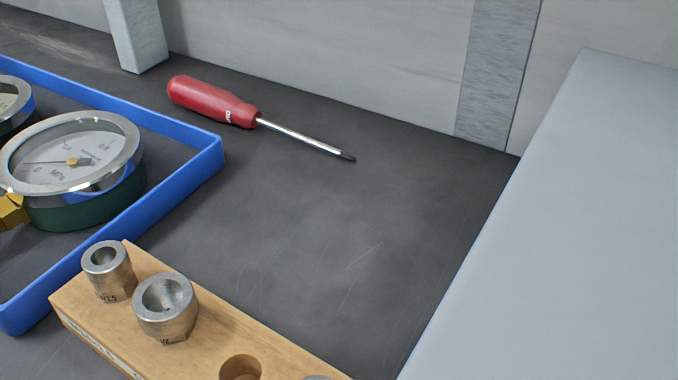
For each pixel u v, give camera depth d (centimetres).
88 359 30.4
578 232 17.3
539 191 18.9
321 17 48.5
